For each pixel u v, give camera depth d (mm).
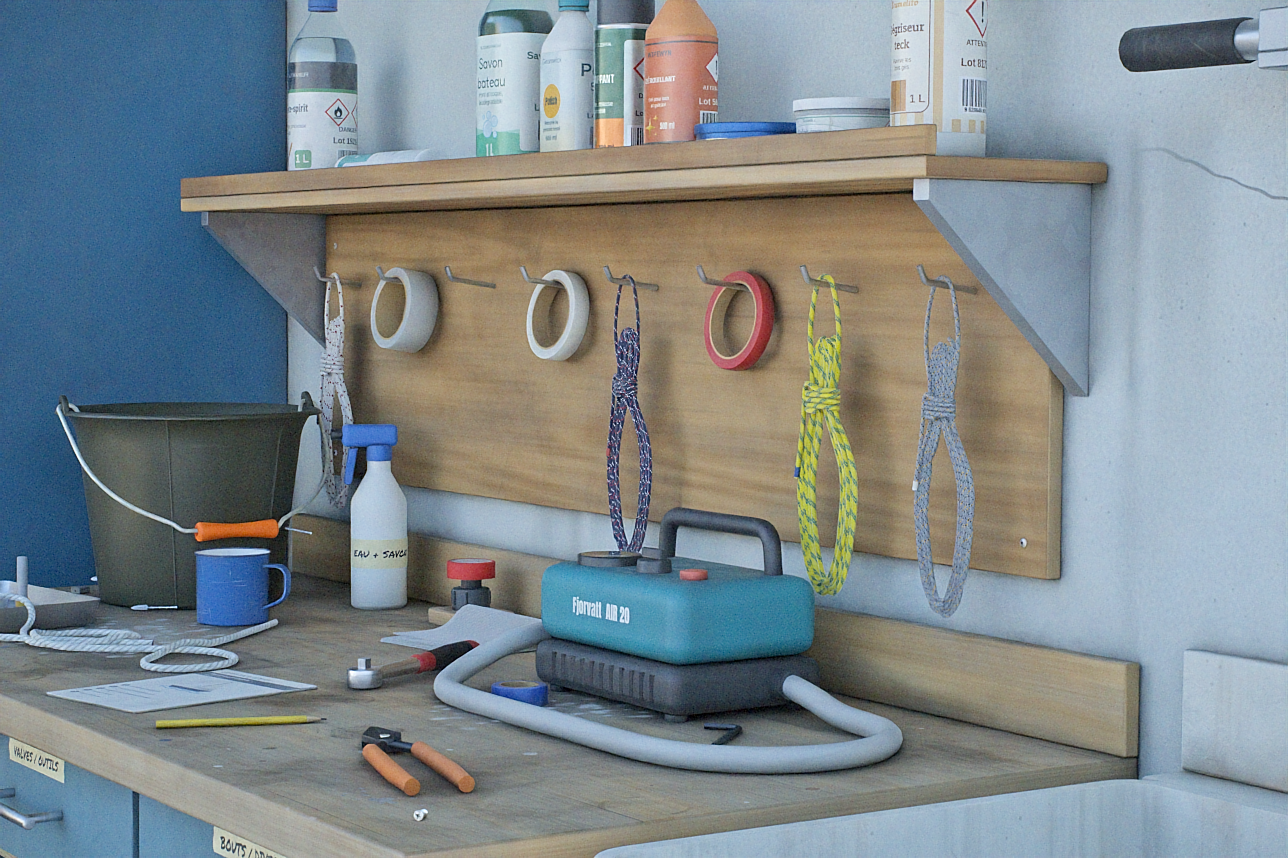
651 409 2749
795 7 2547
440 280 3130
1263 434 2048
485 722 2318
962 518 2273
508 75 2772
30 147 3317
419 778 2057
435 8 3158
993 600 2324
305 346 3486
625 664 2373
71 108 3344
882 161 2122
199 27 3435
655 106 2539
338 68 3172
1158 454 2145
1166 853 2047
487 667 2647
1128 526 2177
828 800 1992
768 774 2082
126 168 3389
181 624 2962
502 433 3015
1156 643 2154
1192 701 2099
